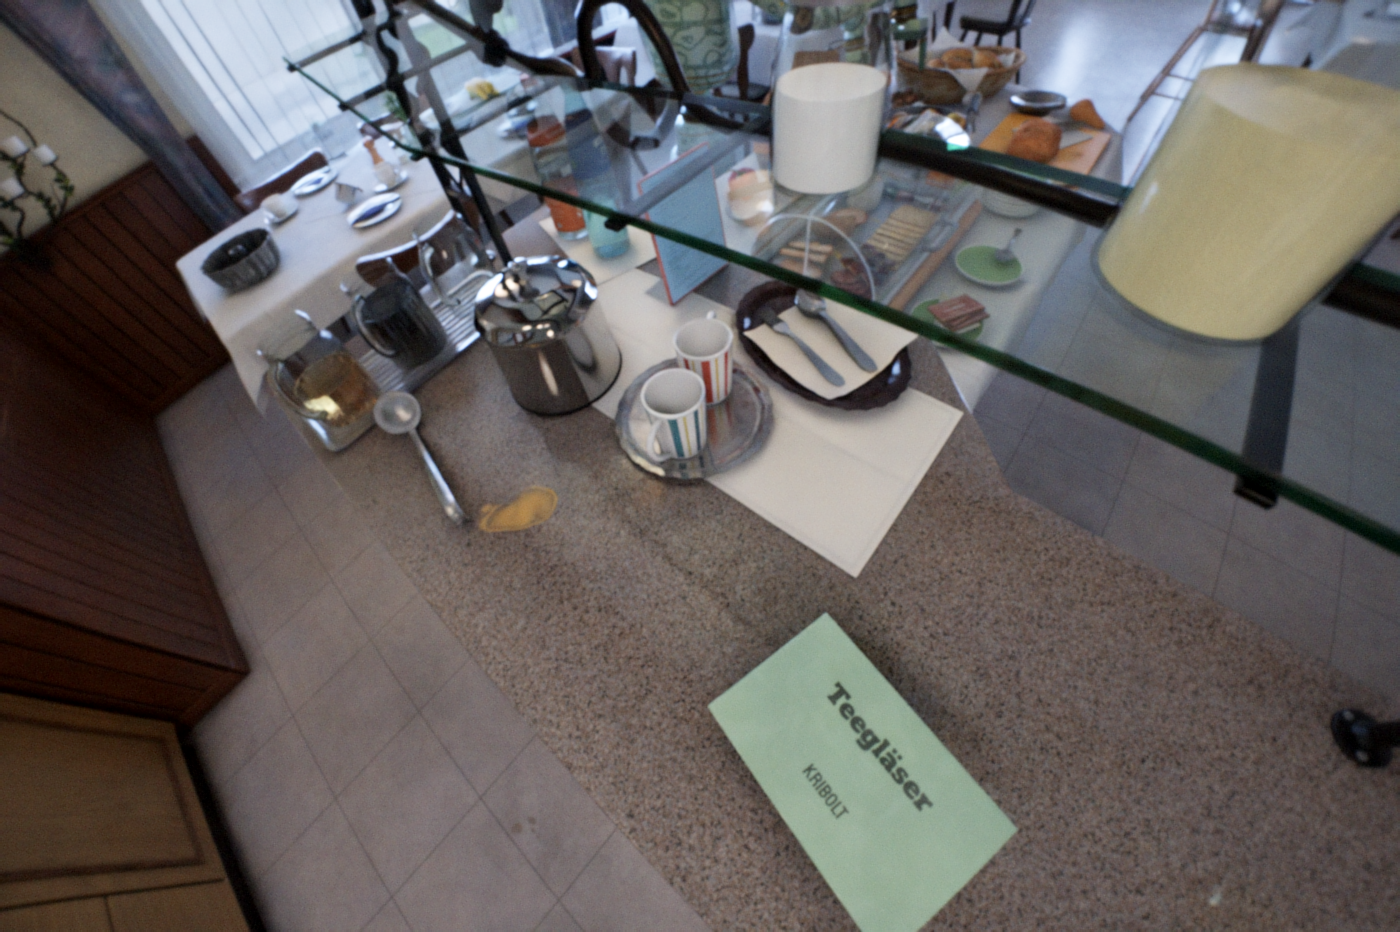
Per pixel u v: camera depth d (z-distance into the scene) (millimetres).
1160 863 366
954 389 680
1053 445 1579
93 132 1749
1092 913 357
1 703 924
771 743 364
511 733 1330
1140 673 451
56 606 1033
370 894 1142
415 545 664
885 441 647
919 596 531
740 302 821
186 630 1414
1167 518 1380
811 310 780
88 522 1372
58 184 1740
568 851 1154
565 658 550
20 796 821
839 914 389
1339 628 1124
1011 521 561
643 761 480
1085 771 415
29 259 1744
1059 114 1390
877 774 342
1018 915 367
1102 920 353
